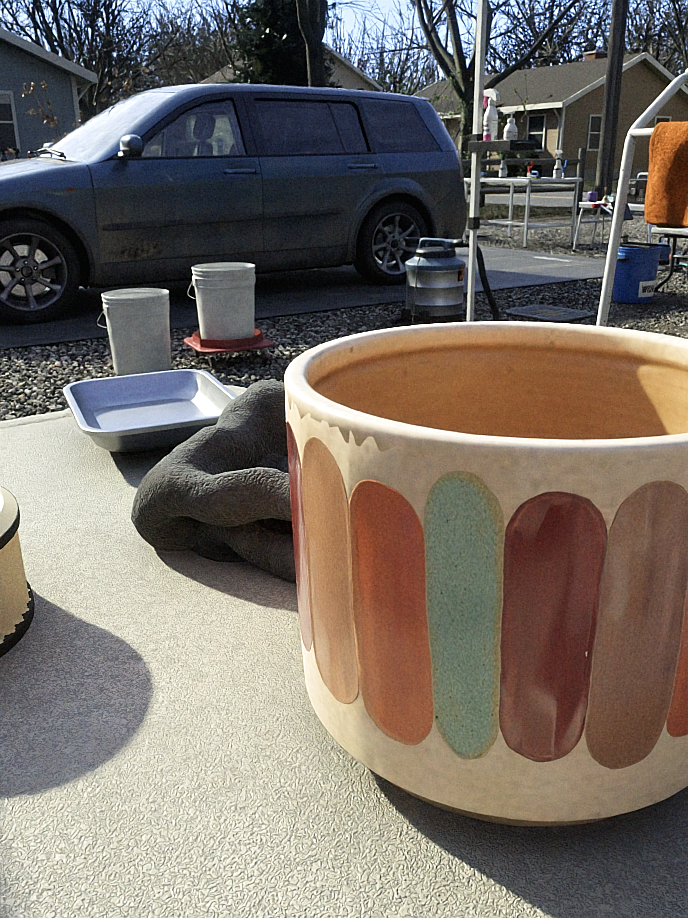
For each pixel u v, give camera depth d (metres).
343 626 0.242
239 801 0.260
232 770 0.274
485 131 3.782
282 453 0.457
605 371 0.325
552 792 0.228
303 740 0.288
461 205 6.560
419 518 0.209
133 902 0.225
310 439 0.234
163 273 5.386
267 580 0.398
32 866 0.237
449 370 0.338
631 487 0.195
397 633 0.226
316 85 18.372
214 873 0.234
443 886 0.229
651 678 0.218
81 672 0.327
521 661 0.213
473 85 29.702
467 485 0.200
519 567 0.204
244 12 36.142
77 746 0.286
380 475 0.212
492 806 0.233
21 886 0.231
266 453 0.450
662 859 0.237
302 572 0.263
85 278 5.269
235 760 0.278
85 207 4.961
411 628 0.222
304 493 0.246
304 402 0.233
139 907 0.224
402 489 0.209
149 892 0.228
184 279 5.528
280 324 4.946
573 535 0.199
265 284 6.492
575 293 5.958
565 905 0.223
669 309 5.284
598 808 0.232
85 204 4.956
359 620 0.235
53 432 0.621
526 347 0.336
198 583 0.396
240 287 3.836
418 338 0.329
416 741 0.235
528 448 0.193
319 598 0.251
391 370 0.327
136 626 0.360
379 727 0.243
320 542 0.242
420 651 0.223
